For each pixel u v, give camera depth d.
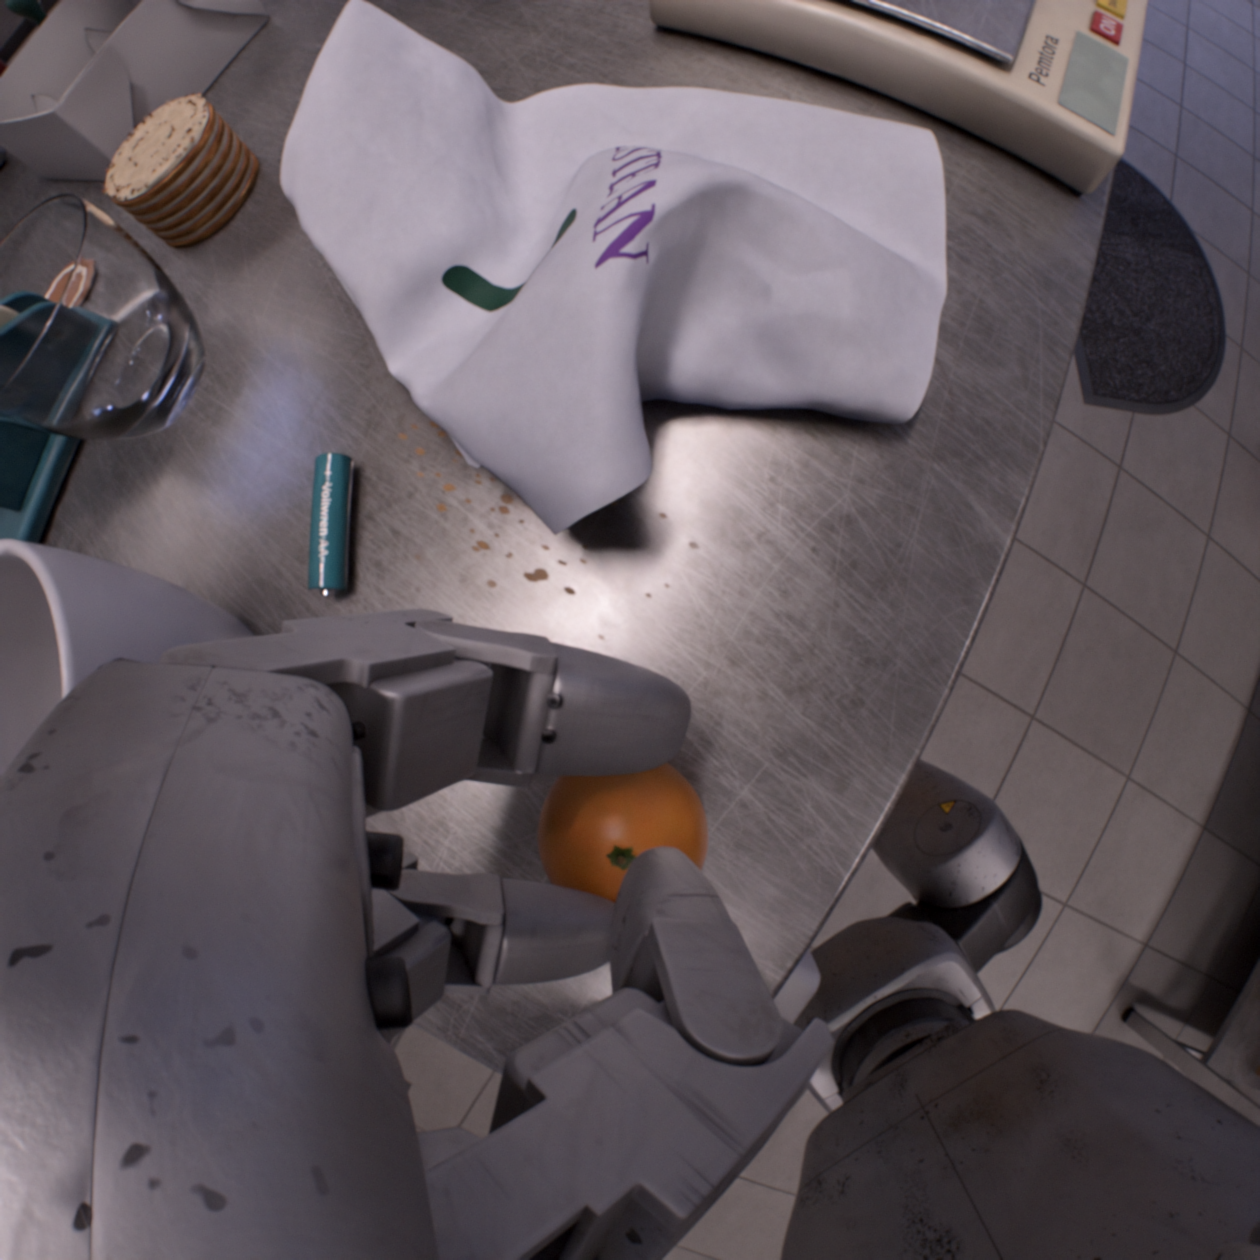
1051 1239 0.102
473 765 0.099
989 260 0.185
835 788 0.185
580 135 0.199
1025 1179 0.128
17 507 0.211
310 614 0.207
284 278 0.217
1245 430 0.958
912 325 0.167
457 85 0.168
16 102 0.202
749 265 0.154
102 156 0.209
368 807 0.085
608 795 0.148
